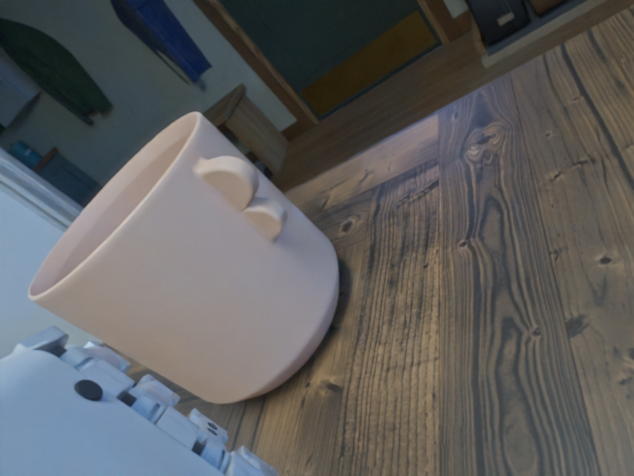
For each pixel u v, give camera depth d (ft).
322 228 1.338
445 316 0.837
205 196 0.790
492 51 6.013
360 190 1.334
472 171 1.053
